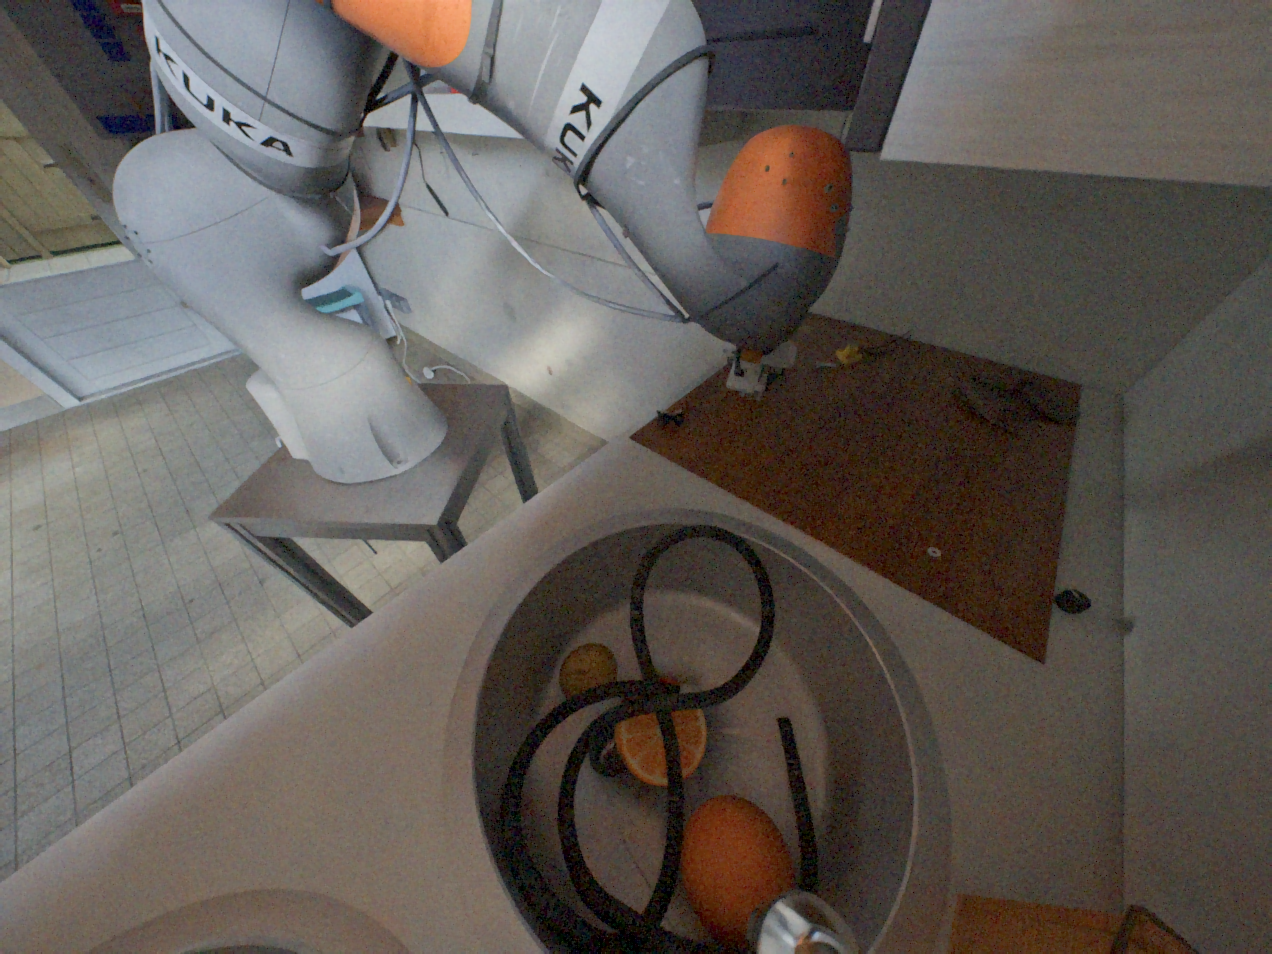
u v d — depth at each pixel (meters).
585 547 0.463
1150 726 0.306
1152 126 0.142
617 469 0.552
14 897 0.267
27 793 1.024
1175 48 0.132
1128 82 0.141
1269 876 0.205
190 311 2.501
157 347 2.467
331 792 0.304
